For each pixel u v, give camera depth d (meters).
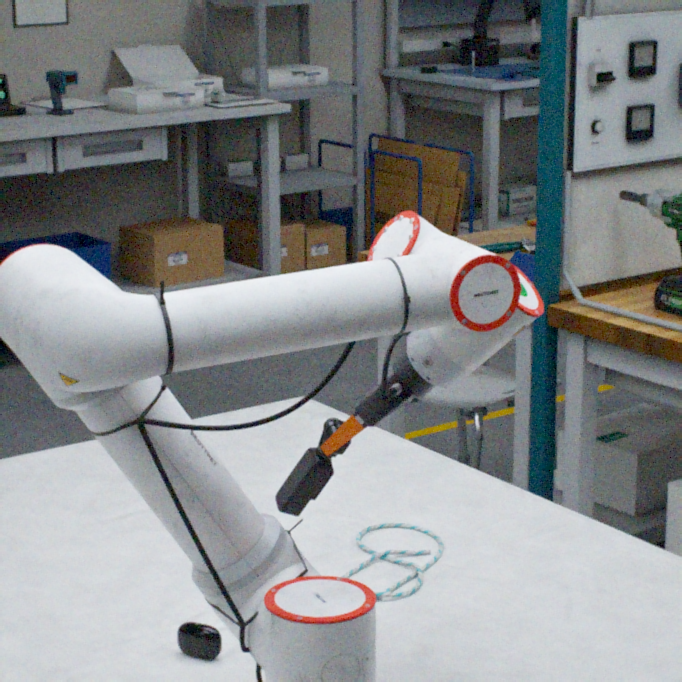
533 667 2.121
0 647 2.184
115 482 2.776
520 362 3.777
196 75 6.931
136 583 2.379
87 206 6.988
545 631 2.221
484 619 2.258
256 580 1.832
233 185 7.064
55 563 2.450
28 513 2.643
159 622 2.254
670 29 3.670
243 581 1.829
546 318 3.644
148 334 1.588
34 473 2.820
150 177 7.137
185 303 1.611
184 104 6.399
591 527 2.574
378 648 2.175
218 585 1.782
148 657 2.153
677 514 3.719
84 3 6.788
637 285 3.859
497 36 7.987
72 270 1.652
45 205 6.872
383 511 2.643
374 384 6.057
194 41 7.127
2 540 2.536
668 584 2.366
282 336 1.642
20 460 2.884
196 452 1.790
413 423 5.624
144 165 7.108
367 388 6.010
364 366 6.280
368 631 1.750
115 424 1.744
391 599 2.322
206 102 6.529
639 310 3.579
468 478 2.786
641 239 3.790
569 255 3.666
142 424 1.739
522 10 8.113
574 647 2.175
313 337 1.659
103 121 6.098
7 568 2.433
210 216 7.245
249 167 7.221
